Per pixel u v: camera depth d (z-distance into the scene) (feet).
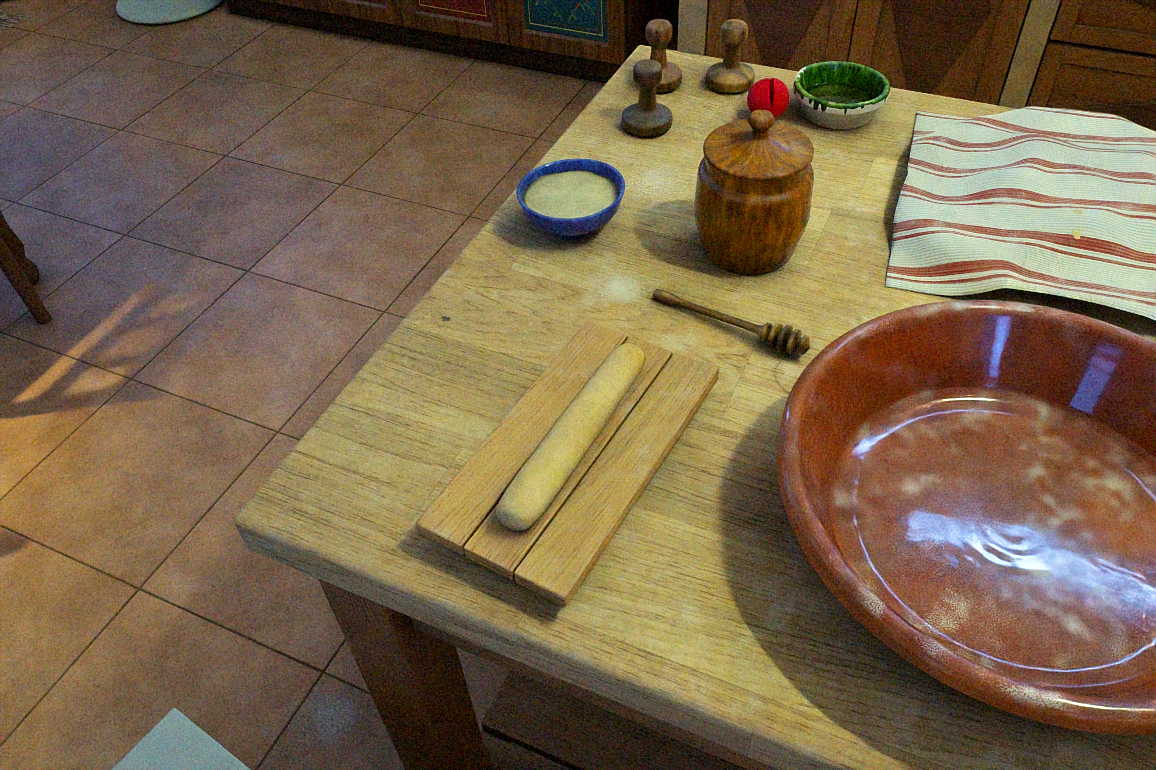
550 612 2.128
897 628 1.779
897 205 3.043
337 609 2.694
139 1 10.970
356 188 8.282
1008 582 2.086
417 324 2.838
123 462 6.130
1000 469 2.308
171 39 10.523
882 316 2.389
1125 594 2.054
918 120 3.527
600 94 3.773
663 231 3.115
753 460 2.415
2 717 4.920
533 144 8.674
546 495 2.152
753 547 2.228
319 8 10.179
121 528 5.754
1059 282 2.738
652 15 9.331
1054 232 2.841
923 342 2.420
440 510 2.221
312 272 7.456
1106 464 2.306
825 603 2.116
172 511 5.831
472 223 7.836
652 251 3.042
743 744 1.978
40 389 6.644
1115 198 2.893
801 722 1.925
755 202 2.705
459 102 9.263
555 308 2.864
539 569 2.095
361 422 2.564
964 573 2.107
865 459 2.348
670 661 2.032
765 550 2.221
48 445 6.263
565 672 2.116
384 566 2.233
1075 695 1.677
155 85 9.771
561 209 3.028
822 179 3.290
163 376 6.687
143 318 7.144
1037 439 2.371
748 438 2.467
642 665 2.028
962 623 2.021
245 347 6.868
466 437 2.510
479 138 8.775
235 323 7.061
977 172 3.122
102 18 10.993
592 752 4.003
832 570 1.878
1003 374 2.448
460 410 2.580
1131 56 6.696
